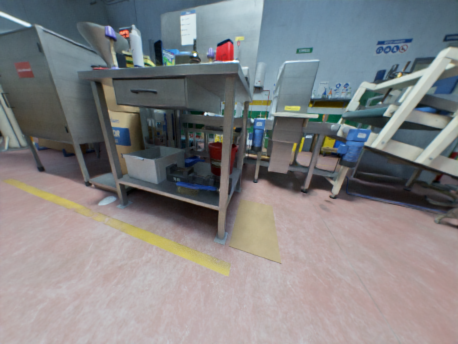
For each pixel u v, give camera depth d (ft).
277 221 3.116
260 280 1.928
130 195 3.718
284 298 1.747
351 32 9.679
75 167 5.279
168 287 1.777
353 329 1.518
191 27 3.517
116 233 2.518
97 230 2.554
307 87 3.359
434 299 1.846
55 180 4.224
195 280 1.874
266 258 2.234
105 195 3.641
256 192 4.341
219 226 2.435
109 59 3.241
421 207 3.997
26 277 1.779
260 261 2.191
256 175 4.925
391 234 2.961
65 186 3.934
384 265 2.266
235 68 1.470
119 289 1.723
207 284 1.838
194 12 3.393
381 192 4.953
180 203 3.523
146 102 2.055
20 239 2.280
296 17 10.362
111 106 3.532
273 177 5.643
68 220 2.738
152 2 13.354
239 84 1.932
